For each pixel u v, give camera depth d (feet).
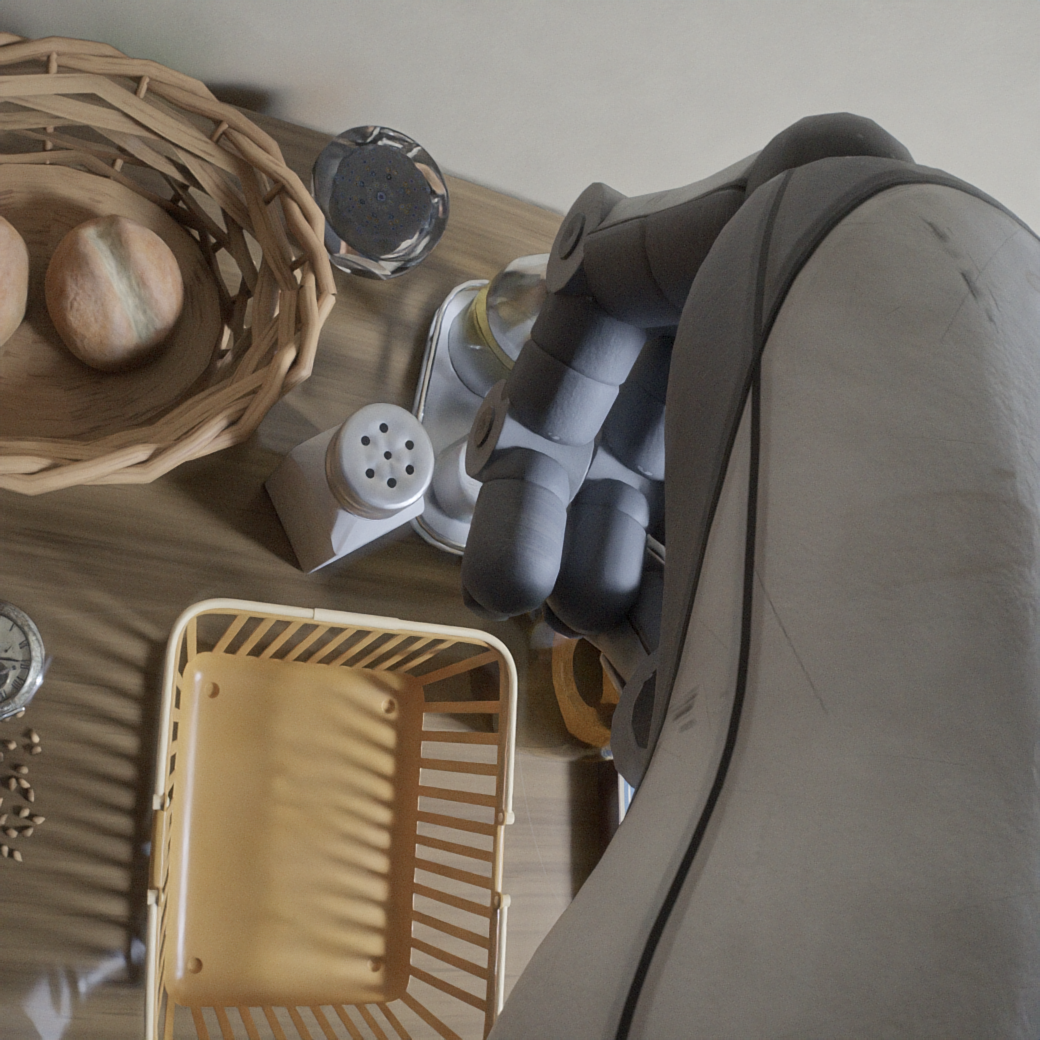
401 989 1.315
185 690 1.246
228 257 1.392
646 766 0.195
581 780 1.546
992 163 1.489
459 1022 1.382
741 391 0.208
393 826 1.372
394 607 1.439
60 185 1.249
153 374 1.283
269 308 1.277
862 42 1.268
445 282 1.566
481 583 0.421
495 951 1.157
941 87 1.330
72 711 1.194
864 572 0.173
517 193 1.767
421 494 1.149
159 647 1.264
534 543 0.420
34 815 1.148
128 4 1.280
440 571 1.484
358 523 1.191
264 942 1.257
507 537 0.418
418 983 1.362
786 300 0.211
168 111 1.213
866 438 0.186
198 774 1.252
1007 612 0.167
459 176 1.725
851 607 0.171
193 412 1.160
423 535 1.459
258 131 1.218
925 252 0.211
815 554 0.179
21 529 1.196
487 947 1.161
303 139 1.480
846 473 0.184
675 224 0.318
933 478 0.180
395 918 1.346
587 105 1.494
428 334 1.517
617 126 1.542
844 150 0.250
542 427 0.433
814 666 0.168
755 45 1.311
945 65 1.280
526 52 1.380
